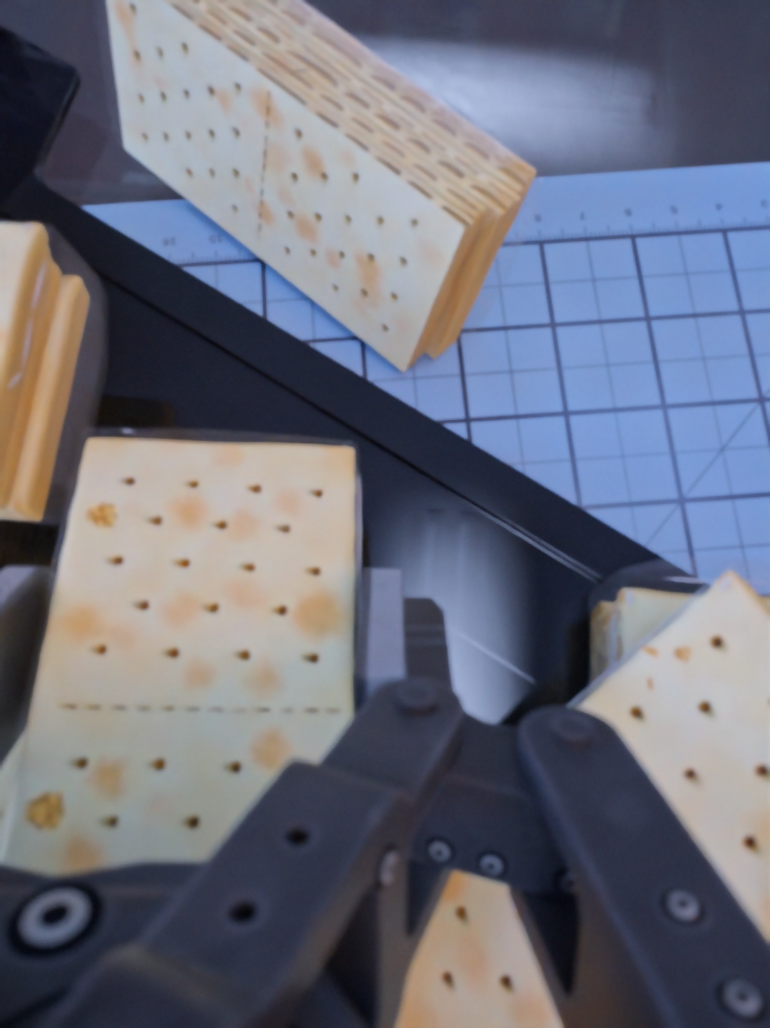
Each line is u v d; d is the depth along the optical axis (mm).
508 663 185
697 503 203
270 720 130
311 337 217
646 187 230
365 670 111
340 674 136
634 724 127
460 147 172
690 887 75
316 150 175
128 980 58
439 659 121
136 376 205
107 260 212
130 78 202
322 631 139
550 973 90
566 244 224
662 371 214
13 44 231
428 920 99
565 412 210
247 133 186
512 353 215
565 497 204
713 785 119
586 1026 80
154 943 64
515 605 188
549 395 212
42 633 140
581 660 185
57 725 125
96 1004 56
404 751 93
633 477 205
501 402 211
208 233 226
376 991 85
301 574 144
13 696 130
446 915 133
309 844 73
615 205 228
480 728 105
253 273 222
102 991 57
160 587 139
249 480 153
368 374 213
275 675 134
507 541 192
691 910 72
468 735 104
